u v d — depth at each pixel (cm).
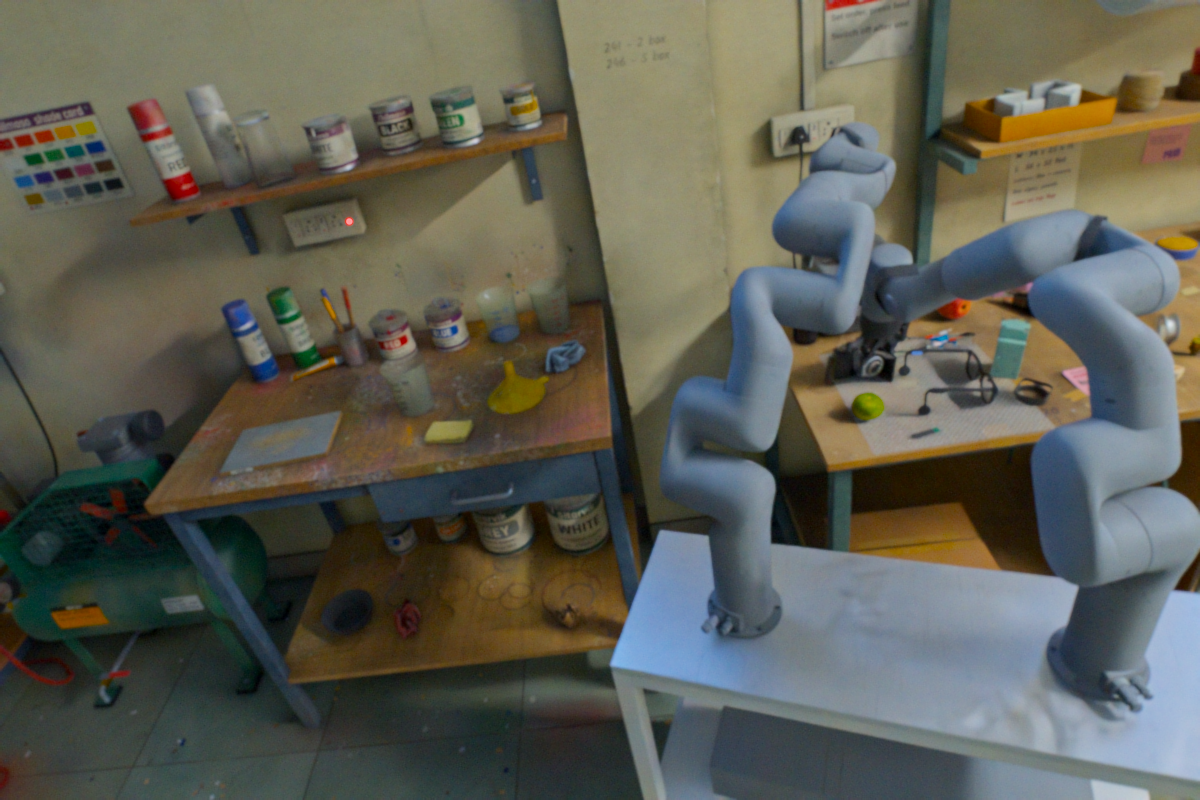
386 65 160.6
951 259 104.5
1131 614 88.4
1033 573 175.4
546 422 146.6
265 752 192.9
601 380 156.1
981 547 165.6
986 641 106.9
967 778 124.4
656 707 182.8
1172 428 80.0
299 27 156.3
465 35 157.1
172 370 205.0
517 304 193.0
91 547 195.7
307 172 160.7
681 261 177.4
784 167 172.4
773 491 103.6
